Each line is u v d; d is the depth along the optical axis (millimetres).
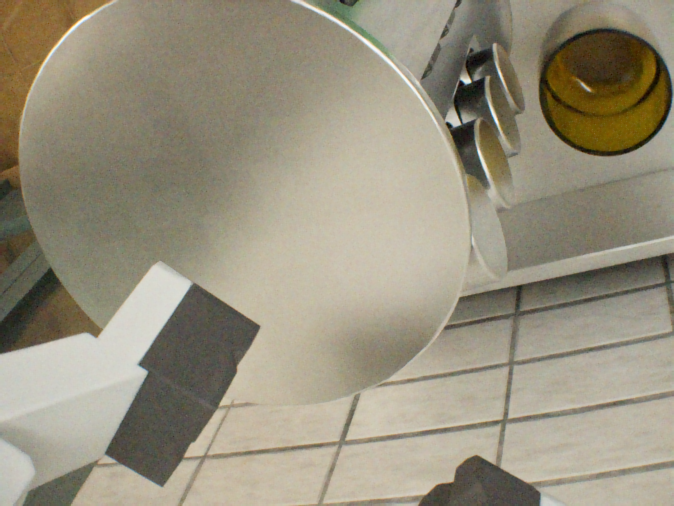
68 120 290
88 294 337
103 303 338
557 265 478
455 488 97
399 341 309
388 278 294
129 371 77
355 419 476
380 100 257
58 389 71
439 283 290
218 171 287
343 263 295
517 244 513
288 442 481
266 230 296
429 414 453
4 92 1666
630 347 430
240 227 298
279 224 293
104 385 74
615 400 399
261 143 276
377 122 261
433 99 411
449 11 385
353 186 277
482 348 487
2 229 1560
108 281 330
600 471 362
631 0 465
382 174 271
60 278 336
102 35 267
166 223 305
